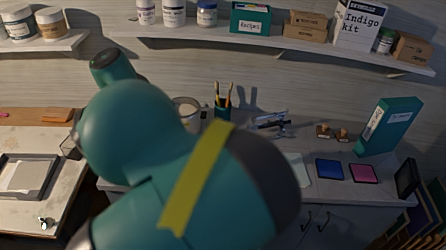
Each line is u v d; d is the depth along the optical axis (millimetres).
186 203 184
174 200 183
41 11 841
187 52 1130
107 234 183
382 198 1116
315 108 1387
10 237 1439
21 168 1018
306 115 1424
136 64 1161
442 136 1534
